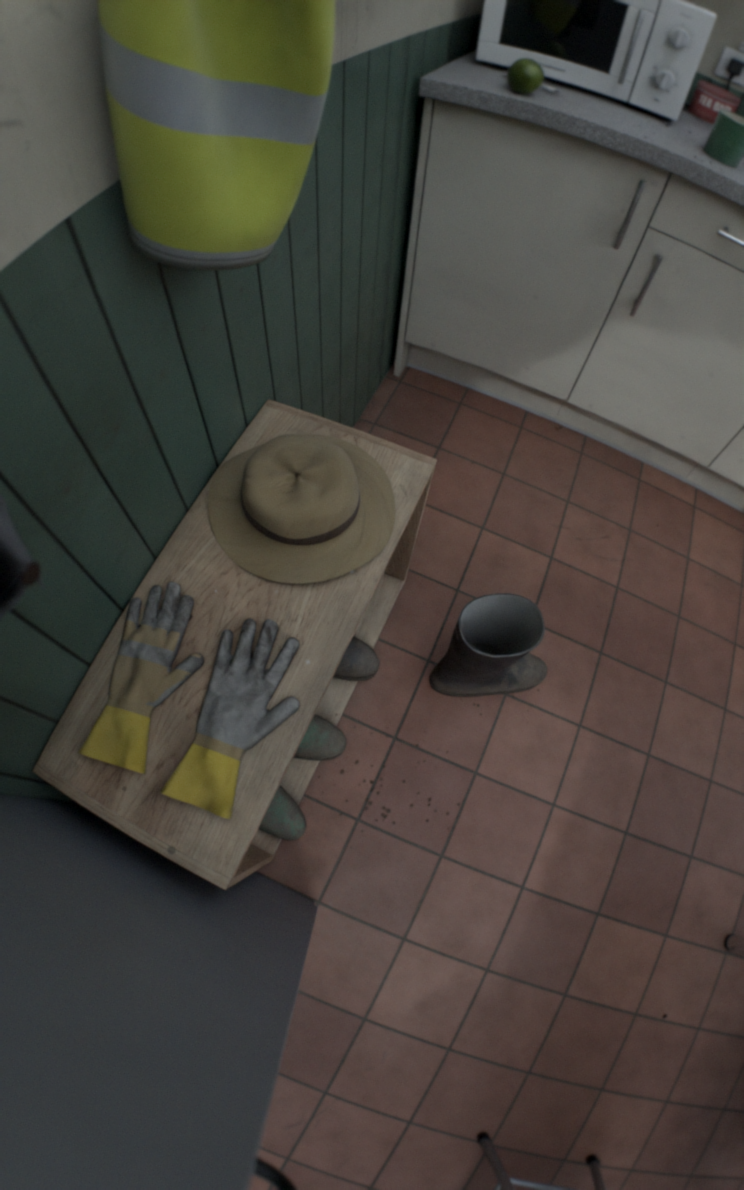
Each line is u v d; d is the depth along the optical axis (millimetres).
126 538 698
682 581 1359
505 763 1167
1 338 372
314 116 357
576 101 766
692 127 793
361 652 1133
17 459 454
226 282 640
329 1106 855
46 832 567
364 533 797
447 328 1367
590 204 894
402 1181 776
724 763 1161
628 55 661
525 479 1471
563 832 1104
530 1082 874
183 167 350
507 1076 882
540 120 755
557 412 1528
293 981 497
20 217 323
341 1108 854
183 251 435
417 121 906
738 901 1021
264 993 429
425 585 1334
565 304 1140
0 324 364
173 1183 145
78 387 490
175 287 553
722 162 701
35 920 337
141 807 650
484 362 1416
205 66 293
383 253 1115
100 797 652
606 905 1036
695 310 978
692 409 1206
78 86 290
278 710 694
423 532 1393
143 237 417
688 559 1388
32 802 654
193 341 640
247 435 886
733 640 1293
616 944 998
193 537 807
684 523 1436
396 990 968
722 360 1044
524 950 1001
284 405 914
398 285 1327
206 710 697
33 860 456
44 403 456
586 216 922
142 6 218
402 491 847
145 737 679
